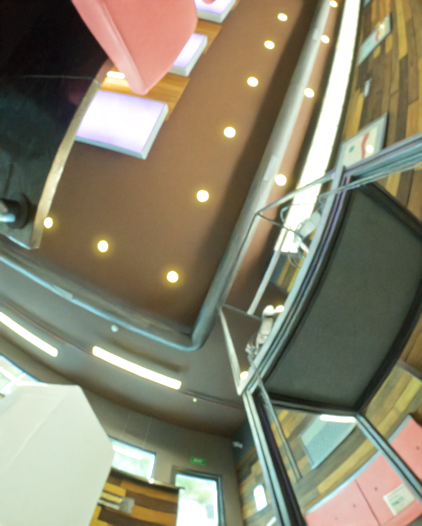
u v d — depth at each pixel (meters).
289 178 2.554
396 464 0.299
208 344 2.904
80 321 2.891
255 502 1.676
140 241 2.704
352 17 1.395
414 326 0.496
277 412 2.467
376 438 0.415
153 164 2.554
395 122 0.845
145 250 2.721
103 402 3.008
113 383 3.049
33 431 0.389
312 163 2.029
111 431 2.511
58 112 0.358
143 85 0.437
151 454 2.423
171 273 2.751
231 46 2.232
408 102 0.711
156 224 2.670
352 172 0.428
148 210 2.645
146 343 2.917
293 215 2.190
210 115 2.441
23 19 0.261
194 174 2.571
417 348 0.495
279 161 2.230
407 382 1.019
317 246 0.503
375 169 0.363
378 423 1.073
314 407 0.537
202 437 3.069
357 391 0.576
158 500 0.943
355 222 0.491
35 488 0.285
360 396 0.577
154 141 2.506
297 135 2.455
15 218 0.378
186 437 2.962
